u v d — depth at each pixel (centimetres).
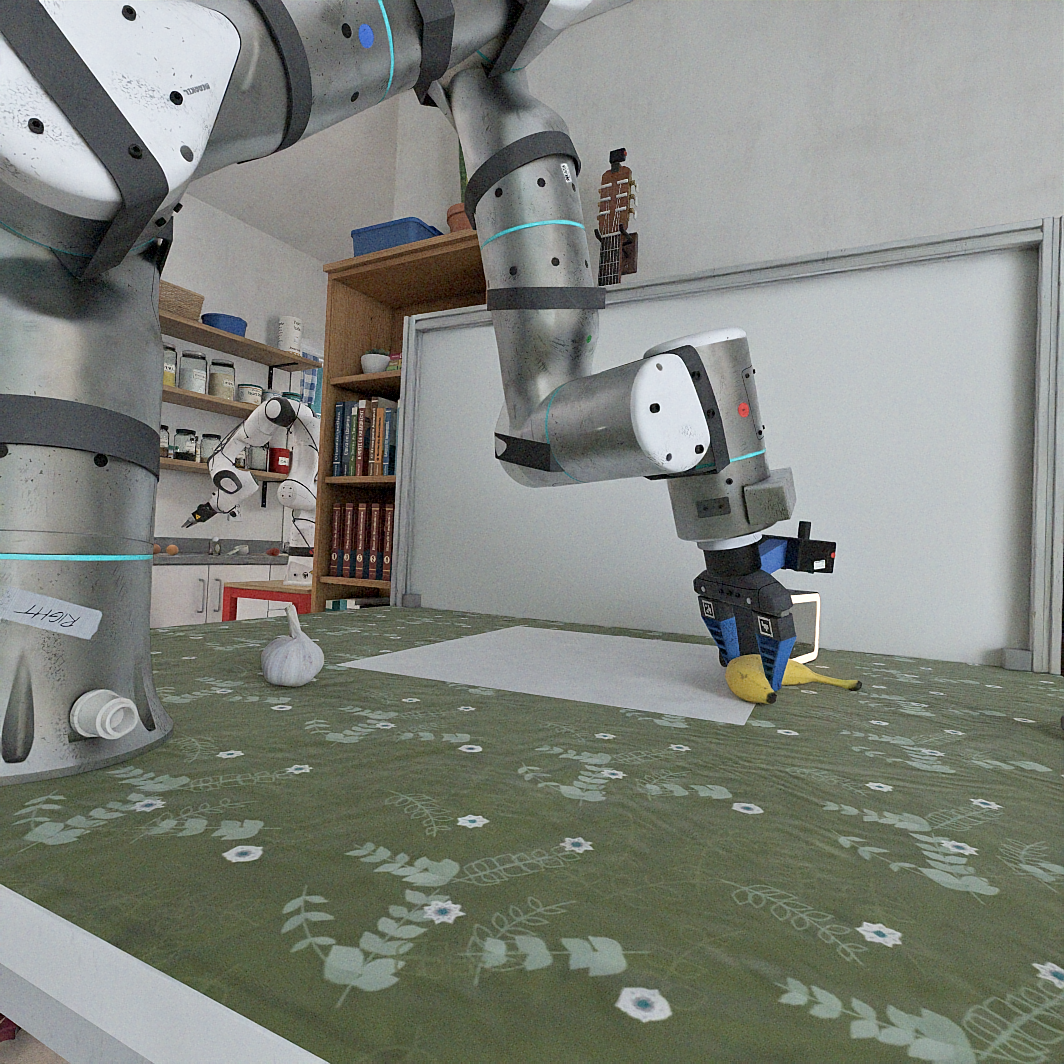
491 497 130.2
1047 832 34.7
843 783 40.9
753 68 162.3
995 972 22.6
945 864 30.5
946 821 35.6
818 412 103.2
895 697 67.3
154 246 45.7
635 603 115.6
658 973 21.8
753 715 57.2
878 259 97.4
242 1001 19.6
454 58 52.1
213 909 24.3
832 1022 19.8
